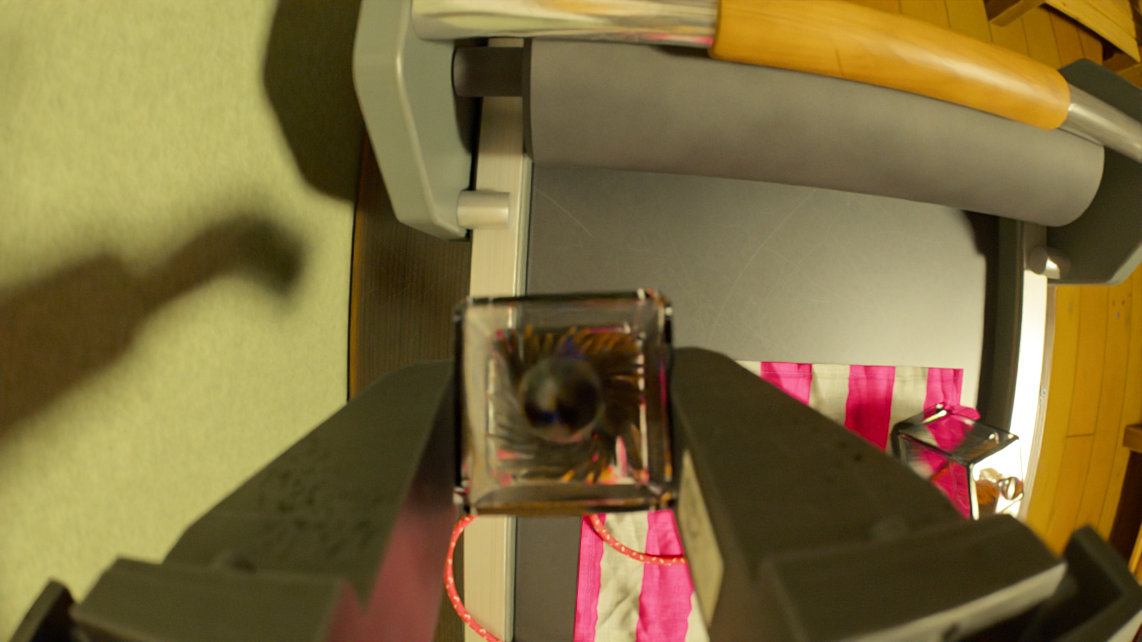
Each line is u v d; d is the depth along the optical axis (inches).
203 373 8.95
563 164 9.60
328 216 14.02
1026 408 11.30
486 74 9.18
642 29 6.89
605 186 12.29
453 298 15.46
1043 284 11.15
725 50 6.91
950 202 9.31
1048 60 43.37
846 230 12.18
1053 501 45.59
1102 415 44.97
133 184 6.71
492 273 11.51
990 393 12.26
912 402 12.27
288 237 11.97
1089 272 9.61
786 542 2.41
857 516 2.52
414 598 2.83
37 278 4.91
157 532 7.33
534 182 12.33
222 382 9.59
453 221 10.50
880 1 43.96
